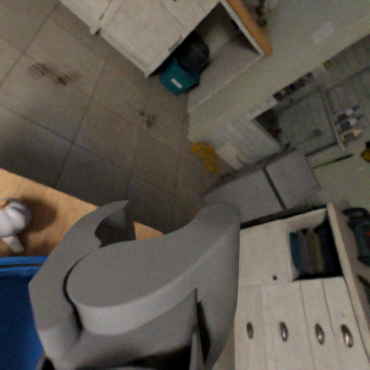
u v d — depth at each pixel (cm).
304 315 150.5
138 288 9.5
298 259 174.6
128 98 190.7
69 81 157.5
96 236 13.9
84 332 9.4
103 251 11.9
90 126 157.2
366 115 232.3
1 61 132.0
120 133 173.1
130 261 11.1
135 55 195.4
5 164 116.6
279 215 254.1
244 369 163.2
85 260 11.4
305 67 163.9
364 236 159.6
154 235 50.6
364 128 222.1
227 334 15.5
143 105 200.4
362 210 174.2
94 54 180.8
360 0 147.0
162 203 179.1
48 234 36.7
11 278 31.6
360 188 210.7
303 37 169.4
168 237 12.7
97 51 184.0
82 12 180.1
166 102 224.1
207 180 228.6
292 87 181.6
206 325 13.6
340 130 238.1
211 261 11.7
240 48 217.9
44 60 150.0
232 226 13.9
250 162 260.1
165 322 9.6
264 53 189.0
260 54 189.9
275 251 181.8
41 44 152.4
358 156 222.9
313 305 149.1
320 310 145.6
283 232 184.9
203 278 11.4
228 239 13.0
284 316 159.1
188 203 199.1
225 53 234.8
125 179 162.8
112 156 161.6
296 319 152.8
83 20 184.4
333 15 157.5
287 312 158.8
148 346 8.7
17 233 34.1
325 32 154.6
